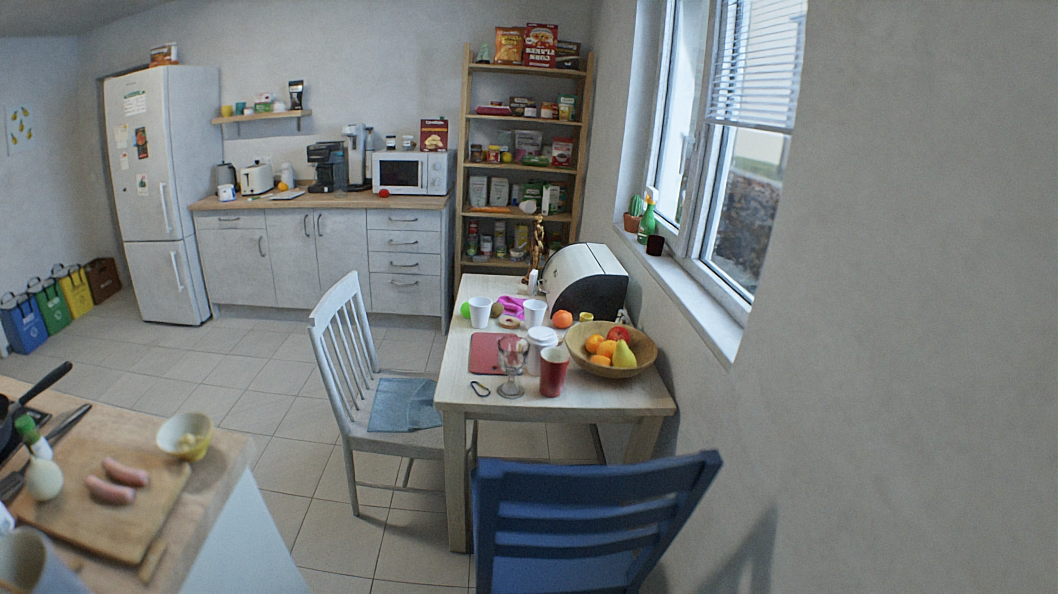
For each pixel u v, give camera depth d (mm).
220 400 2009
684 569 957
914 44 345
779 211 717
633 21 1582
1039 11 149
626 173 1854
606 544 765
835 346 558
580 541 765
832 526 499
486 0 2371
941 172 347
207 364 2282
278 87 2544
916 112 371
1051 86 168
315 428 1939
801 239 652
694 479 675
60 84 2064
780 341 708
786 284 697
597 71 2300
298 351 2532
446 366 1230
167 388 2013
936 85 328
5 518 314
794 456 627
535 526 705
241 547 593
